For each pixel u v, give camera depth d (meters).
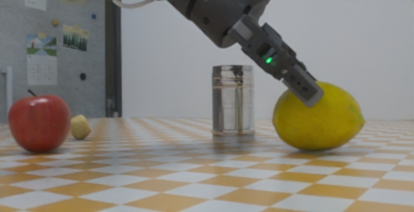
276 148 0.475
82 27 2.009
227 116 0.566
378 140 0.541
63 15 1.920
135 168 0.348
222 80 0.569
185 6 0.469
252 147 0.489
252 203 0.225
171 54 1.370
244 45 0.405
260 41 0.399
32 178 0.306
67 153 0.455
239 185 0.273
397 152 0.419
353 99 0.424
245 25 0.407
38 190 0.264
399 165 0.339
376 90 1.032
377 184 0.266
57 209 0.217
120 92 1.480
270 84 1.185
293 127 0.425
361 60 1.052
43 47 1.829
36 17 1.803
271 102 1.183
